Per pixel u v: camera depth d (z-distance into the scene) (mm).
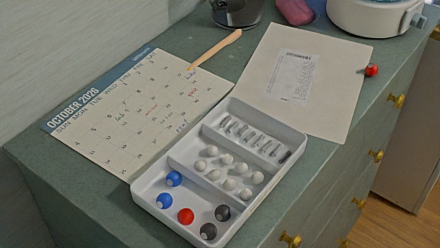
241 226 689
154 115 836
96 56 914
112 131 811
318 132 811
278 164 762
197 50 965
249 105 812
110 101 861
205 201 715
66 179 747
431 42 1281
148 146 788
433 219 1715
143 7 959
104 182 743
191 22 1030
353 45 973
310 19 1015
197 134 795
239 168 736
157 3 988
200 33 1003
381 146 1296
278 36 994
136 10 946
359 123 844
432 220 1713
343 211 1269
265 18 1039
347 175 1063
